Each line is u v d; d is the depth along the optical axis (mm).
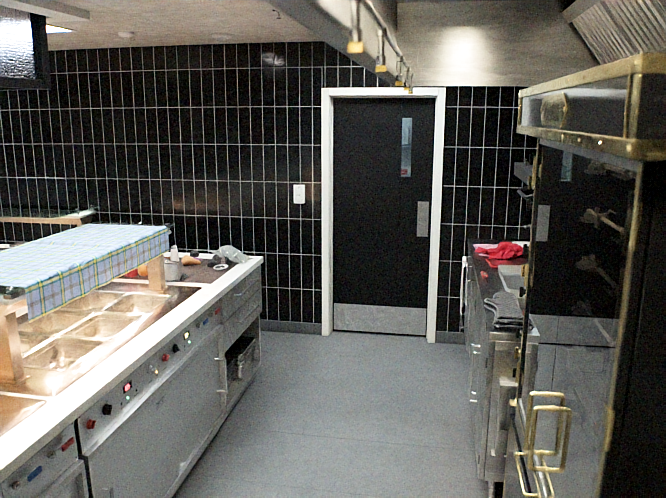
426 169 4608
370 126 4612
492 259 3902
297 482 2960
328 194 4679
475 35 2802
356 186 4740
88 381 2095
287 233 4826
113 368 2207
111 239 2780
